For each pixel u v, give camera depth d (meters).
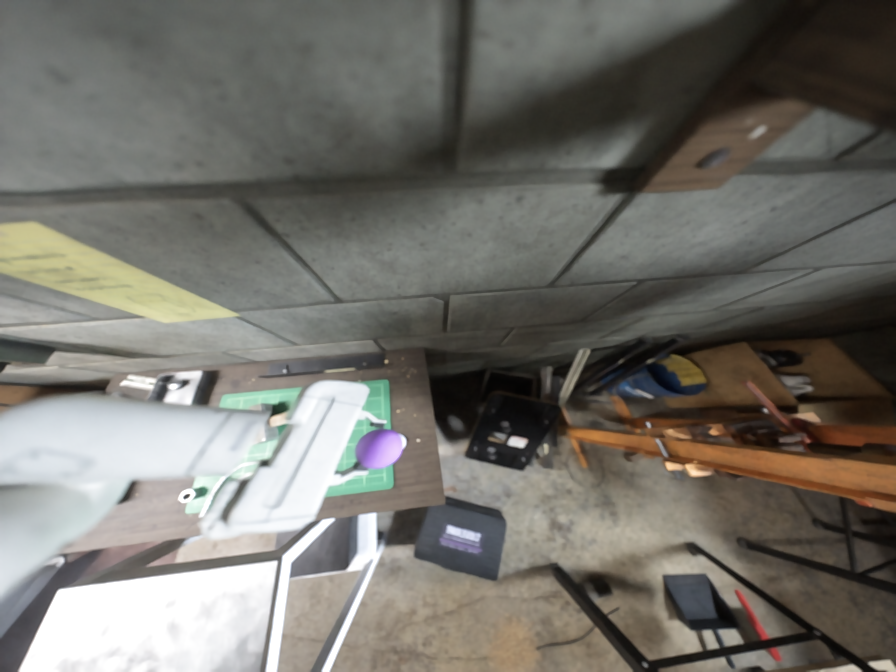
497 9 0.112
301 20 0.110
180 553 1.004
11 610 0.807
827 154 0.205
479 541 0.952
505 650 0.875
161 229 0.210
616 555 1.017
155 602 0.388
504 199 0.217
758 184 0.229
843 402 0.872
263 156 0.163
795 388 0.963
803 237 0.326
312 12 0.108
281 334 0.475
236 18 0.107
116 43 0.111
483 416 1.065
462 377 1.405
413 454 0.527
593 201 0.229
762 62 0.130
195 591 0.395
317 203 0.201
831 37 0.109
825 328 1.041
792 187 0.237
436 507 1.009
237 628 0.374
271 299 0.343
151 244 0.225
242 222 0.212
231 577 0.404
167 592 0.394
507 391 1.379
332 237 0.240
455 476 1.163
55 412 0.133
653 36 0.126
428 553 0.930
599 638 0.894
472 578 0.975
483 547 0.943
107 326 0.371
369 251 0.266
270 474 0.199
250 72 0.124
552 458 1.152
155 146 0.151
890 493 0.356
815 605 0.946
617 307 0.521
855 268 0.446
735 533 1.061
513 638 0.890
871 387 0.920
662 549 1.029
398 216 0.223
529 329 0.612
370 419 0.278
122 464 0.142
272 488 0.200
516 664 0.857
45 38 0.107
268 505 0.196
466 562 0.920
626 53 0.131
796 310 0.697
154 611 0.383
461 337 0.619
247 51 0.117
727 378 1.045
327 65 0.124
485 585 0.965
